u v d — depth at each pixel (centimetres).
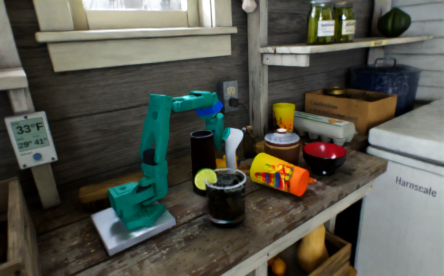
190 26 94.9
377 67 122.0
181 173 81.3
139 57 78.9
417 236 88.7
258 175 69.2
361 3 138.6
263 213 61.0
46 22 64.3
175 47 84.6
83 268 48.7
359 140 98.6
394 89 117.5
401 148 85.8
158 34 79.1
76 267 48.9
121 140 83.1
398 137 85.8
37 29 65.0
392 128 90.9
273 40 109.7
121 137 82.9
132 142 85.3
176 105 59.6
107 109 78.6
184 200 67.6
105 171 83.3
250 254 53.8
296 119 104.8
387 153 90.0
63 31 66.8
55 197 67.2
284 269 92.7
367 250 104.9
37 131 60.2
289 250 110.4
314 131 99.0
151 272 47.0
